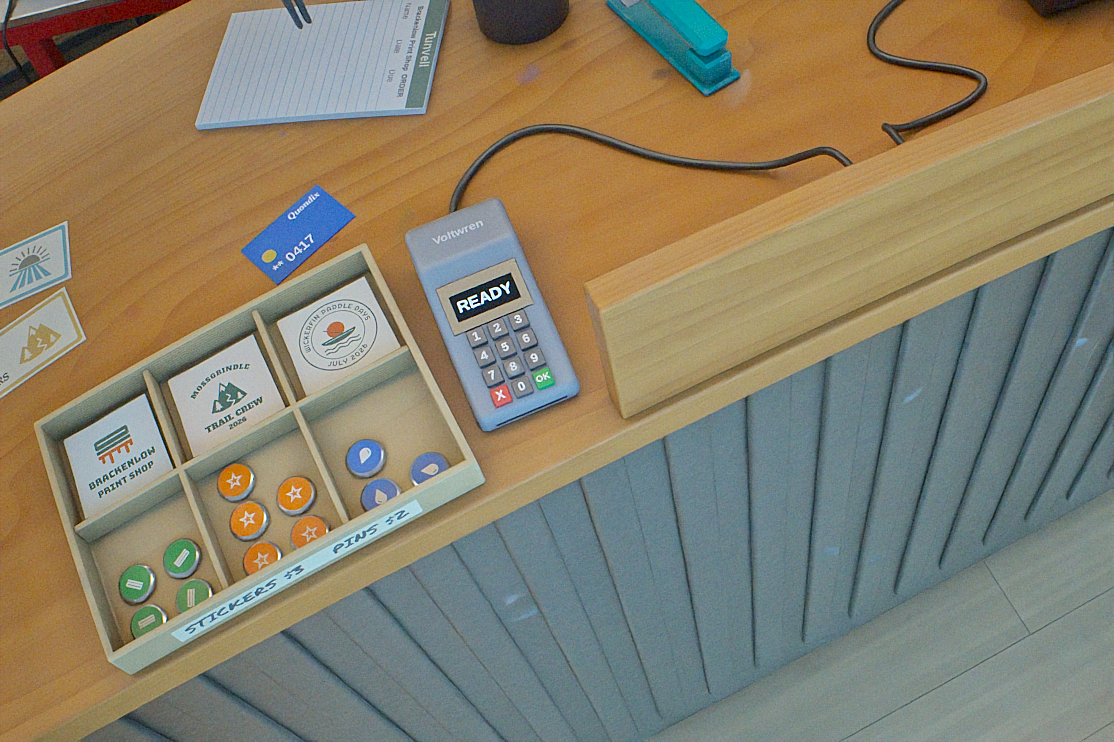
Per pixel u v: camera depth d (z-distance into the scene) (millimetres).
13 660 823
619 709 1582
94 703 816
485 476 889
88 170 981
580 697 1496
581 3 1057
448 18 1048
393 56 1020
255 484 874
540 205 975
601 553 1155
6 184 976
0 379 903
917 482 1459
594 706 1517
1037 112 841
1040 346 1249
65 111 1006
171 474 848
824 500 1311
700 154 998
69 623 835
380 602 998
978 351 1176
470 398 886
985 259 973
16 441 885
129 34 1041
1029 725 1866
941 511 1568
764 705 1861
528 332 895
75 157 986
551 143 998
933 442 1369
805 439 1176
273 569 821
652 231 969
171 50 1033
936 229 902
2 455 881
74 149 990
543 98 1015
